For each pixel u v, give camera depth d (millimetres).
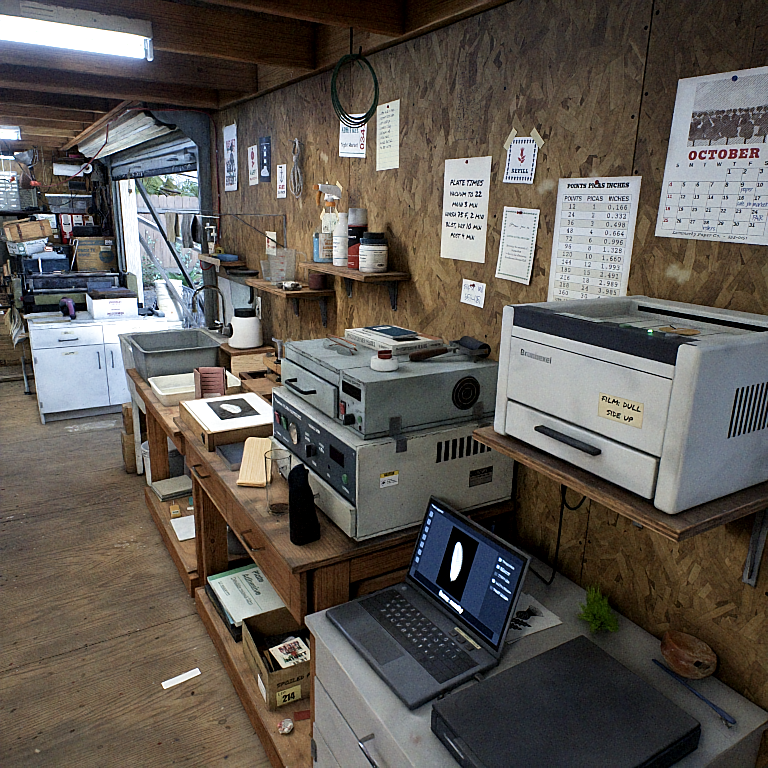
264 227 3029
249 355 2964
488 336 1687
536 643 1290
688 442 792
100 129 4814
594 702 1060
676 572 1268
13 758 1868
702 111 1109
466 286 1741
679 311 1086
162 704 2083
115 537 3103
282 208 2809
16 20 1796
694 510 850
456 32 1654
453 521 1370
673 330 1016
